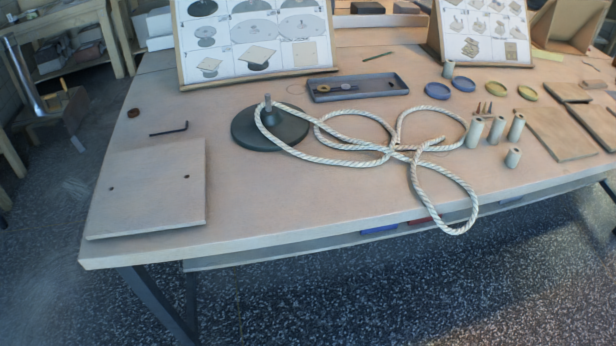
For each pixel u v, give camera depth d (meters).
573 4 1.082
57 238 1.515
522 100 0.889
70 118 1.894
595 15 1.139
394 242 1.504
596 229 1.465
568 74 1.076
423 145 0.696
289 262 1.446
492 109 0.844
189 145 0.710
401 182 0.654
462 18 0.974
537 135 0.753
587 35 1.219
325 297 1.327
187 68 0.896
